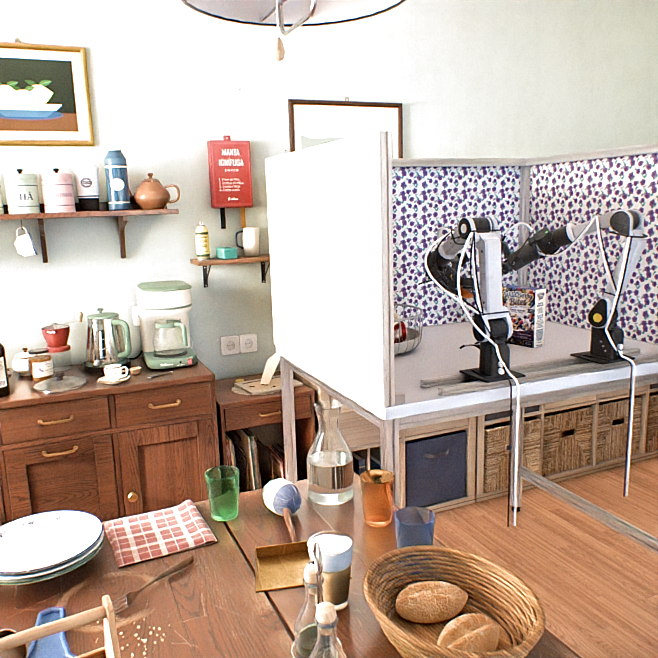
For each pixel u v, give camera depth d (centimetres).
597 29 337.3
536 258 202.7
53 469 220.2
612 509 291.2
